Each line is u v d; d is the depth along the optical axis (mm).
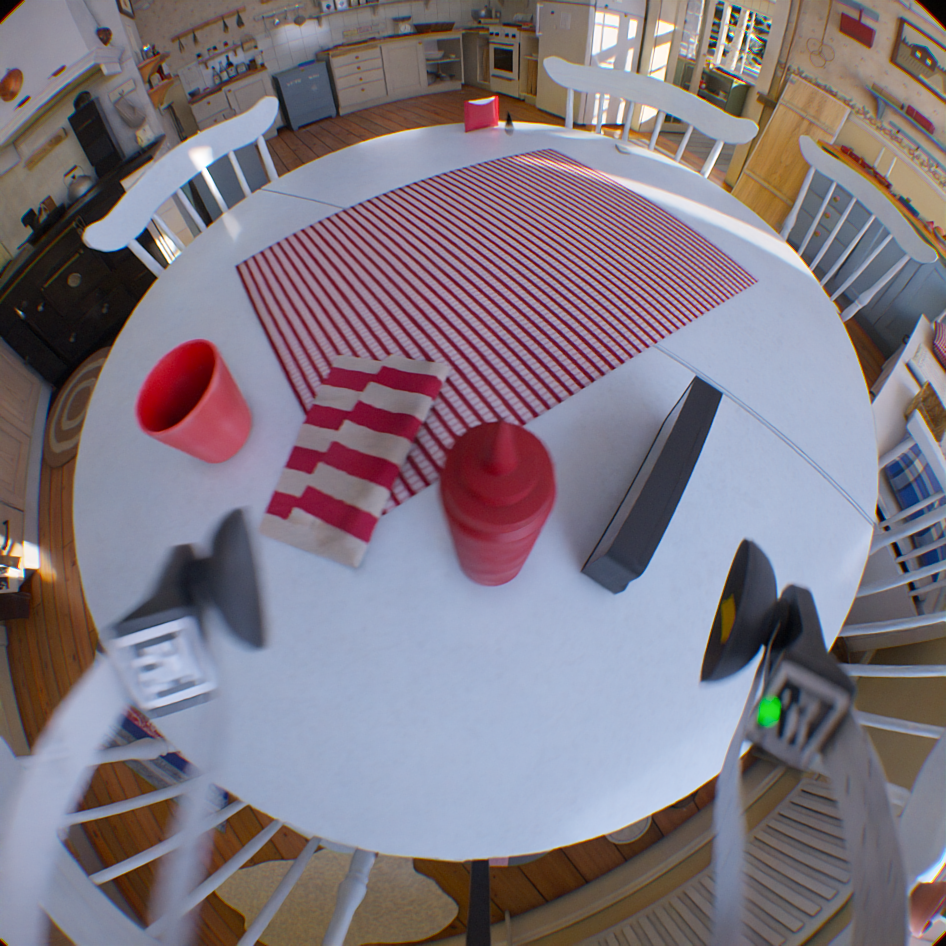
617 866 701
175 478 362
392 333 417
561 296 433
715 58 2163
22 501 1037
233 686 283
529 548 215
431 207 522
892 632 586
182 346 311
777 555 310
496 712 276
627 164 605
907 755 308
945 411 605
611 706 273
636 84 610
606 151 631
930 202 628
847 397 379
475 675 288
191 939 453
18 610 915
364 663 293
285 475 357
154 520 344
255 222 556
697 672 277
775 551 311
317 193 577
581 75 656
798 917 166
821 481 336
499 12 2185
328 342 416
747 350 404
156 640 59
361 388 388
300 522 338
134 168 938
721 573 308
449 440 363
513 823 237
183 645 63
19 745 635
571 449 358
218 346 432
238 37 1531
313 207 554
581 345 402
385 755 264
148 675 57
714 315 426
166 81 891
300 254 492
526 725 271
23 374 1175
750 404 374
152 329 465
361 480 342
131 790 745
